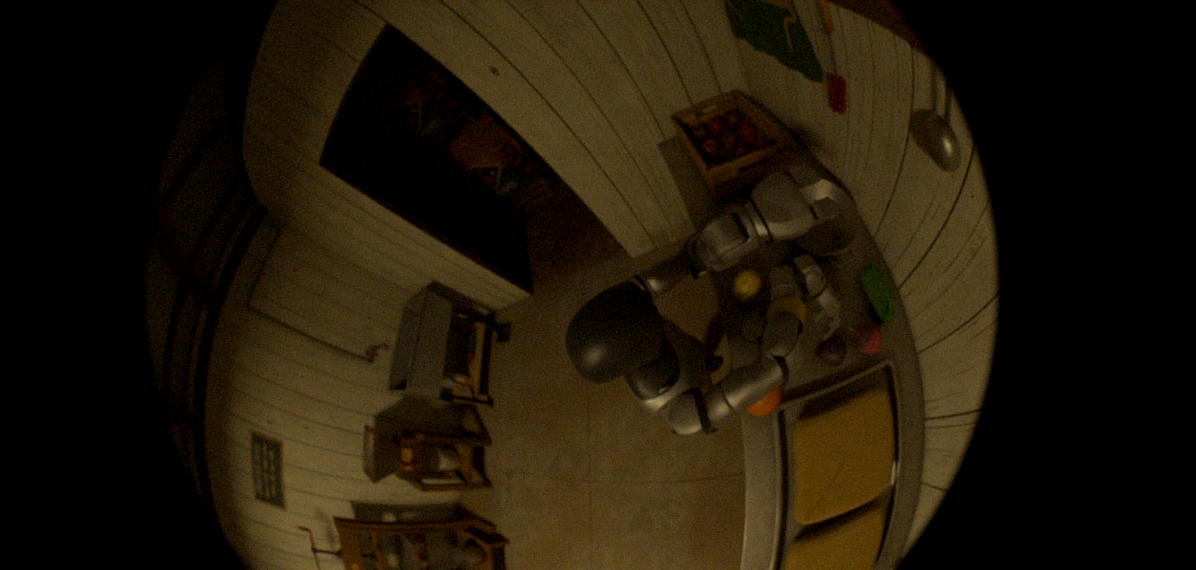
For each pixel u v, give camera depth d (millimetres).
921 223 167
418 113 1926
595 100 949
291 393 1087
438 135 2187
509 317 2537
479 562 1172
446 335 2019
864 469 198
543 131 1086
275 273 1188
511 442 1897
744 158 622
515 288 2330
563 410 1765
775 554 240
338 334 1612
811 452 316
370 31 495
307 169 984
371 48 585
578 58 782
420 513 1535
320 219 1367
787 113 612
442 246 1782
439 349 1920
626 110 986
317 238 1532
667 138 1099
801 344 278
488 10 572
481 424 2175
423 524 1285
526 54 760
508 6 570
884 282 302
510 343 2378
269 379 951
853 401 296
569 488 1457
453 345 2610
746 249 287
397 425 1787
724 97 770
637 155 1197
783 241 588
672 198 1438
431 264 1967
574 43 724
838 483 231
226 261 740
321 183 1111
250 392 755
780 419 433
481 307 2657
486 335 2649
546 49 746
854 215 386
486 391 2312
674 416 376
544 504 1486
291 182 1010
